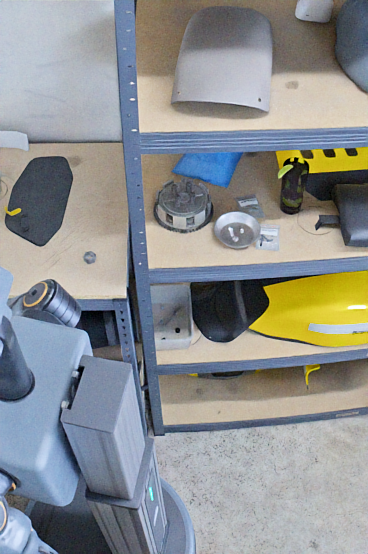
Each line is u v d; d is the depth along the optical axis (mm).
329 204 1732
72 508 1553
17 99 1887
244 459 1978
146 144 1270
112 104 1946
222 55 1316
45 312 1140
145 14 1657
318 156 1788
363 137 1340
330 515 1816
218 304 1966
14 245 1610
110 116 1970
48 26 1765
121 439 942
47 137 1983
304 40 1607
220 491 1870
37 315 1129
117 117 1976
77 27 1780
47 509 1537
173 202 1625
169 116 1310
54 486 909
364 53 1412
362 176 1775
